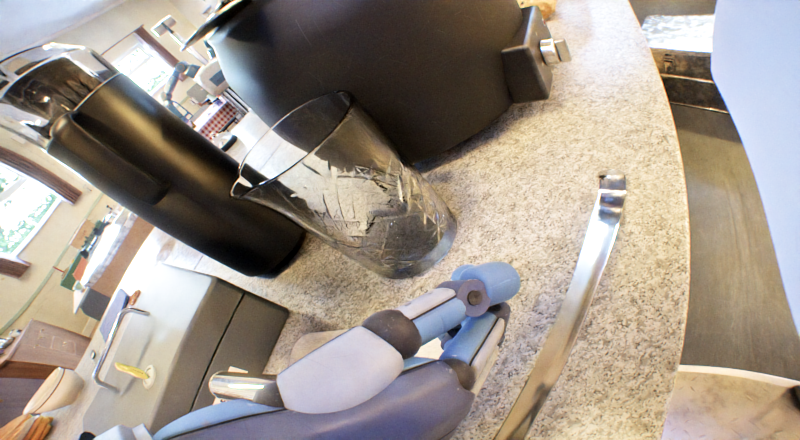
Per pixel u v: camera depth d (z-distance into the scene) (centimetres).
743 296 69.3
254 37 22.9
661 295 16.9
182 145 27.1
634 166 23.3
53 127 16.7
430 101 26.9
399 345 9.0
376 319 9.4
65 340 261.8
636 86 28.0
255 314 29.0
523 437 11.0
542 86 28.5
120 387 24.4
